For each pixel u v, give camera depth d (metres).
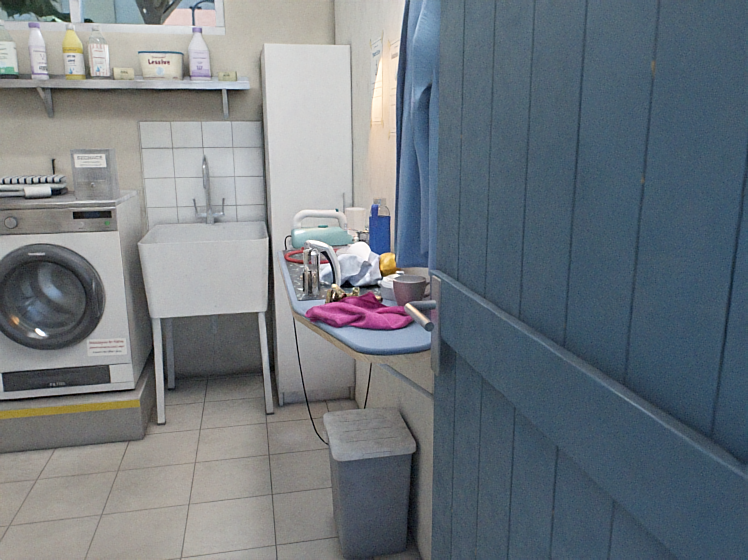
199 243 2.701
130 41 3.012
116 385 2.738
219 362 3.454
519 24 0.788
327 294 1.507
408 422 2.048
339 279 1.628
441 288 1.085
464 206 1.006
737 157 0.467
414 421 1.968
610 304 0.634
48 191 2.683
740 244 0.469
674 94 0.527
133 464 2.540
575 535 0.728
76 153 2.552
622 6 0.588
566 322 0.723
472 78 0.944
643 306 0.584
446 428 1.158
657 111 0.549
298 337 2.991
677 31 0.520
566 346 0.723
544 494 0.797
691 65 0.507
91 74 2.876
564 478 0.745
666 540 0.544
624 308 0.612
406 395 2.056
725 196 0.480
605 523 0.666
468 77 0.959
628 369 0.611
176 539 2.070
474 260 0.978
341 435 1.970
